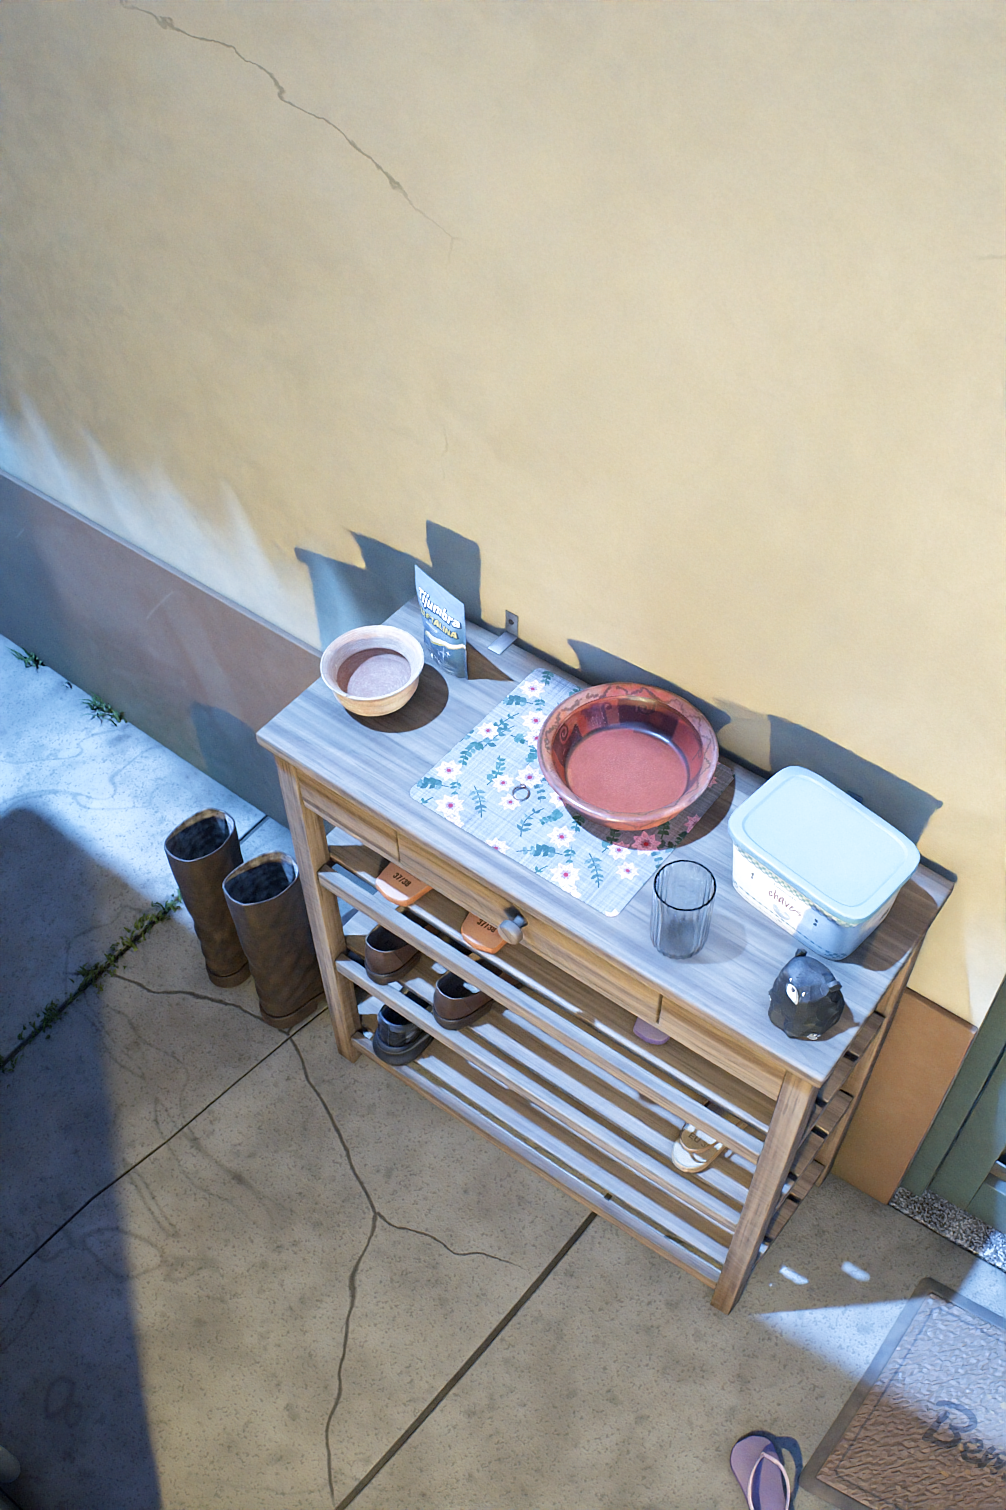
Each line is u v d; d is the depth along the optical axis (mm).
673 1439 1917
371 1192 2207
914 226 1127
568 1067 1997
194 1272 2115
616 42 1192
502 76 1299
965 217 1088
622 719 1743
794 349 1299
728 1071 1581
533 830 1661
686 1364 1996
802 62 1089
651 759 1714
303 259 1665
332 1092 2328
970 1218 2118
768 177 1190
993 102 1000
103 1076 2352
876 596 1427
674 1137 1917
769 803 1547
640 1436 1923
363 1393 1982
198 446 2083
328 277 1658
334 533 1996
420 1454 1916
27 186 1937
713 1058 1585
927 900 1577
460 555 1841
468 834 1662
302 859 1958
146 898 2597
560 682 1814
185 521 2247
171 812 2730
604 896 1597
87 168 1818
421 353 1642
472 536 1801
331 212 1580
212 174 1666
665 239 1311
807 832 1519
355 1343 2036
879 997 1498
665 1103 1730
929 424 1251
